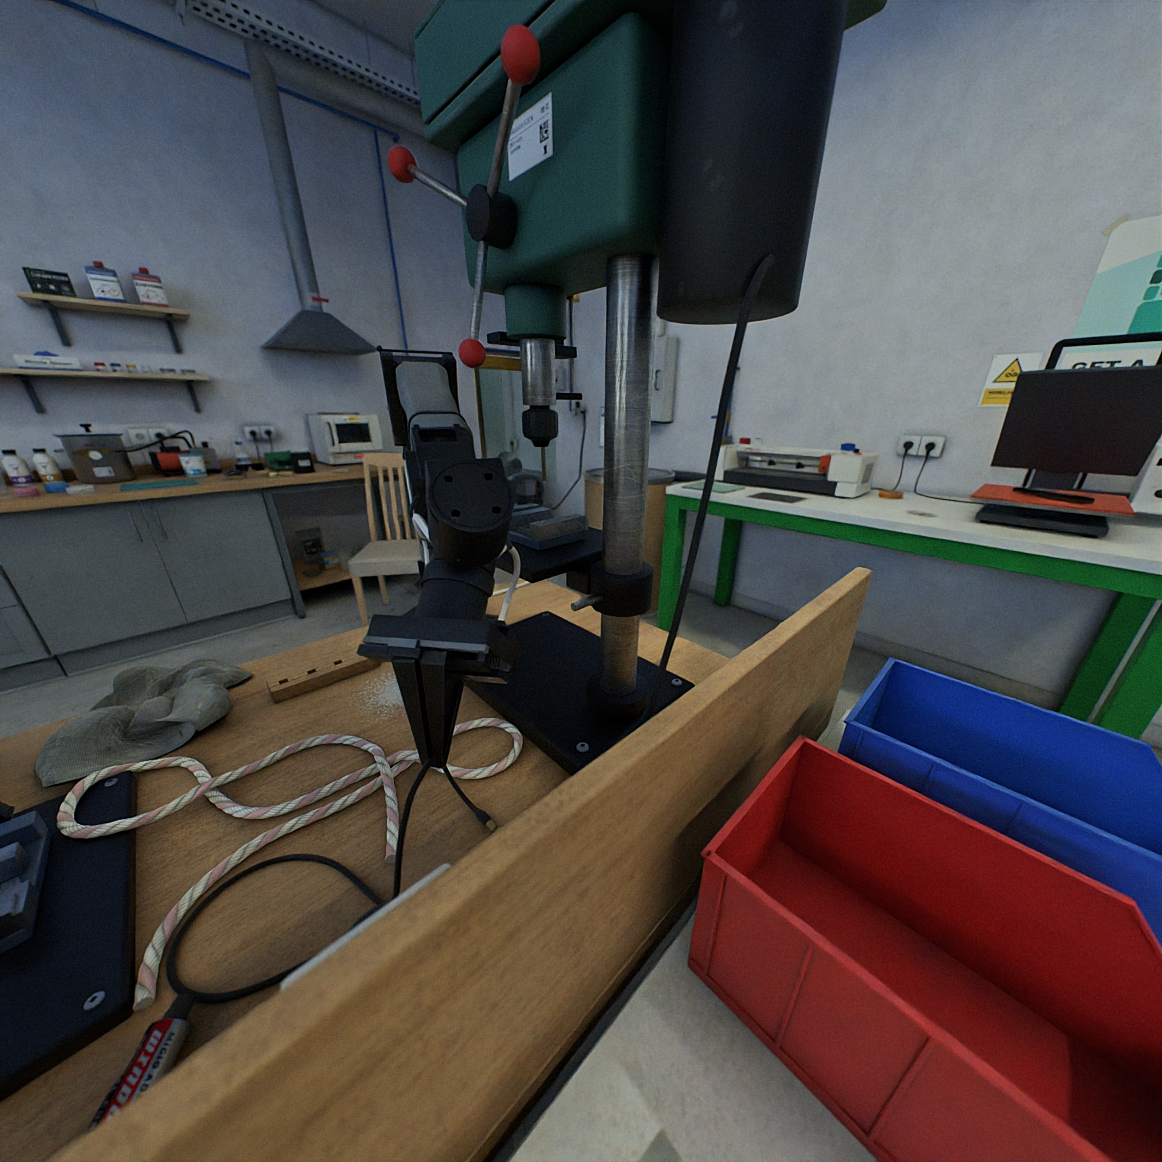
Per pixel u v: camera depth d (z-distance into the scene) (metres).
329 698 0.611
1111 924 0.250
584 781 0.227
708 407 2.772
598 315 3.195
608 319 0.384
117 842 0.389
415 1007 0.170
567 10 0.280
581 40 0.301
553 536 0.534
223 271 2.612
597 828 0.231
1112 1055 0.267
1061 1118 0.248
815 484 2.038
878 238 1.964
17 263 2.122
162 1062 0.259
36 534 1.968
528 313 0.447
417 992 0.168
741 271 0.279
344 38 2.685
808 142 0.260
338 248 2.956
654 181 0.317
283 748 0.507
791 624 0.393
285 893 0.366
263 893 0.366
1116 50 1.418
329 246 2.921
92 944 0.315
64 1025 0.274
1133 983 0.250
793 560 2.644
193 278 2.536
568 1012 0.274
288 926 0.343
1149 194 1.446
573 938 0.249
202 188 2.462
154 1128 0.118
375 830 0.421
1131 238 1.493
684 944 0.332
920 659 2.291
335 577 2.963
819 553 2.523
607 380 0.403
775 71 0.241
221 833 0.417
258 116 2.531
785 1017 0.255
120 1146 0.115
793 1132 0.246
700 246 0.281
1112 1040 0.265
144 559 2.237
